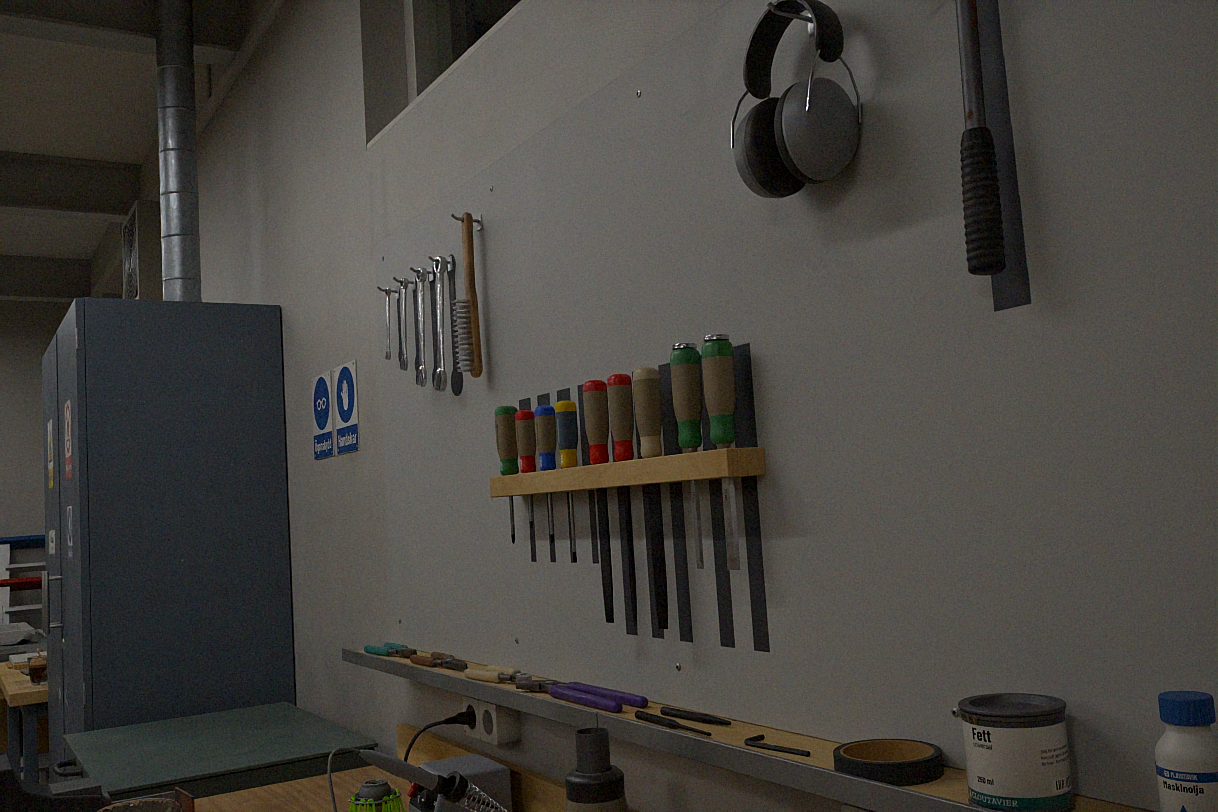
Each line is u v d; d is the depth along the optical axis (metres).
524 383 1.641
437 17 2.391
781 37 1.114
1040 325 0.874
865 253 1.038
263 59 3.041
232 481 2.781
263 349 2.860
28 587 6.432
